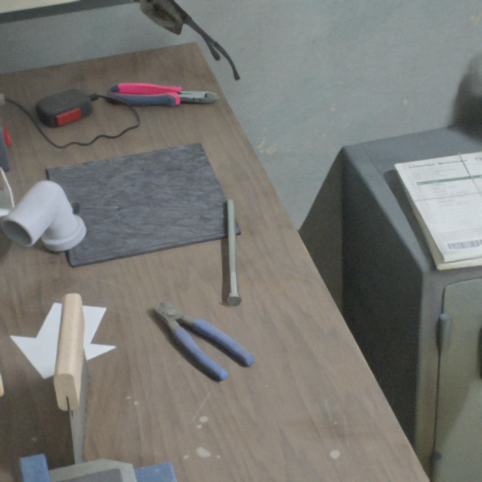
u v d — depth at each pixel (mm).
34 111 1978
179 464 1340
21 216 1581
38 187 1615
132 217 1716
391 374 2344
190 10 2136
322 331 1507
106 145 1883
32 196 1604
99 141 1893
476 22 2303
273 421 1386
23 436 1386
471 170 2230
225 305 1557
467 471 2374
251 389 1430
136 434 1380
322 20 2215
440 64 2335
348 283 2521
